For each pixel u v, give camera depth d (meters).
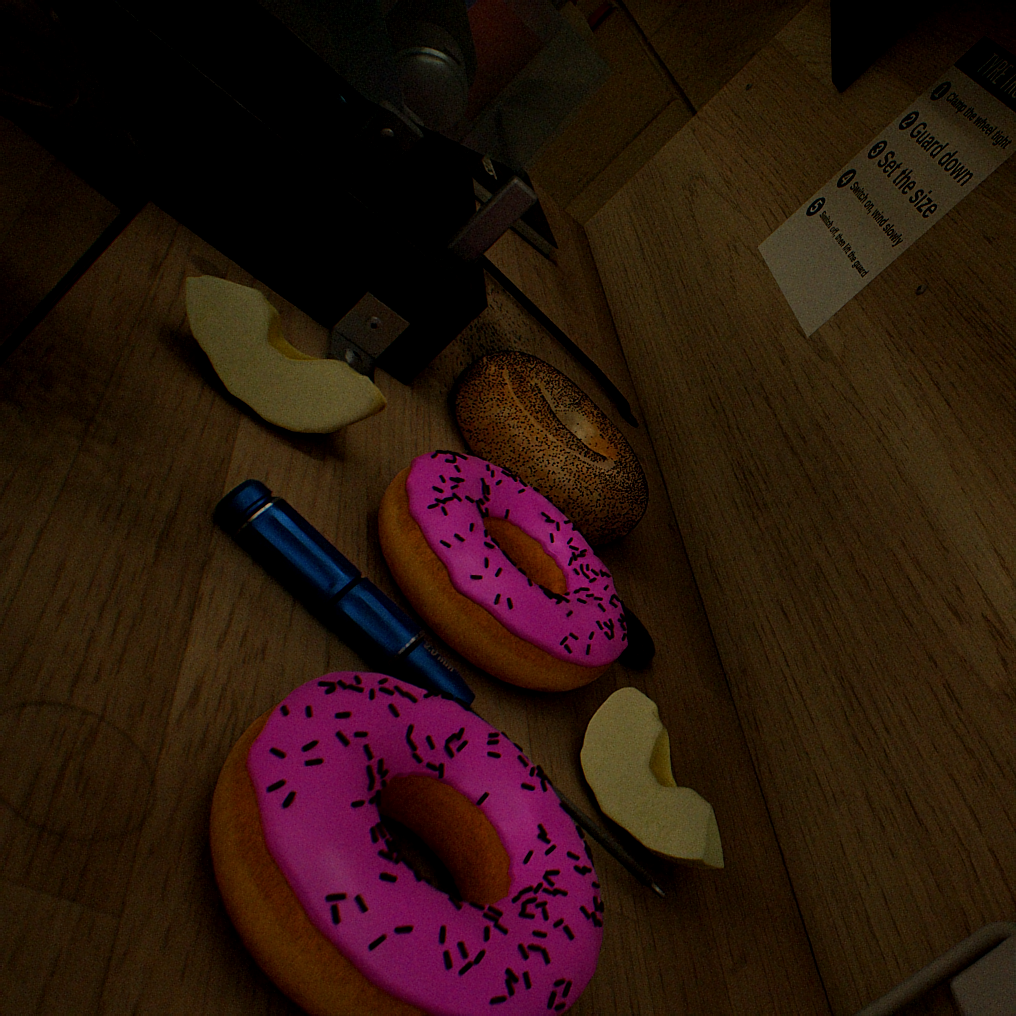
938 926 0.435
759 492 0.667
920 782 0.477
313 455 0.422
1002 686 0.478
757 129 0.960
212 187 0.459
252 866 0.246
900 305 0.681
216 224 0.467
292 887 0.243
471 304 0.515
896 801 0.480
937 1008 0.416
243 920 0.246
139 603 0.302
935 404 0.608
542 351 0.729
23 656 0.262
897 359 0.653
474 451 0.531
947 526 0.551
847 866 0.478
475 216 0.520
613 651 0.437
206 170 0.455
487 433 0.522
